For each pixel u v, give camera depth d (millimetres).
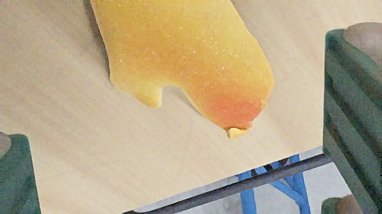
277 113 197
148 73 167
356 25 85
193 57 163
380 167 69
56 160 209
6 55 167
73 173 216
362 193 76
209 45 161
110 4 151
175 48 160
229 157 216
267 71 178
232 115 189
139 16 153
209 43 161
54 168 212
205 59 164
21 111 187
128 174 219
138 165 215
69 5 155
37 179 217
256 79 176
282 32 169
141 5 151
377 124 68
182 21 155
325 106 90
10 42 164
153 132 200
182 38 158
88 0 154
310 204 1617
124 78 171
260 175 1032
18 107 185
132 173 219
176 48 160
